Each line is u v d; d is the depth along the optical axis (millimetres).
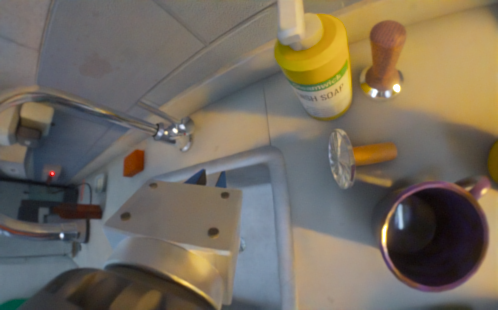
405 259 140
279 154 271
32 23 147
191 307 53
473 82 137
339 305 186
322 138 240
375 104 206
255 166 305
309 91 174
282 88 290
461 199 90
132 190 529
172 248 76
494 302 91
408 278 98
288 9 99
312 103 199
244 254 481
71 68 242
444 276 89
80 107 220
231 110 346
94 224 734
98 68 258
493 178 114
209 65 295
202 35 235
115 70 272
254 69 289
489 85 125
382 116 200
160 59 268
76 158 683
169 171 426
